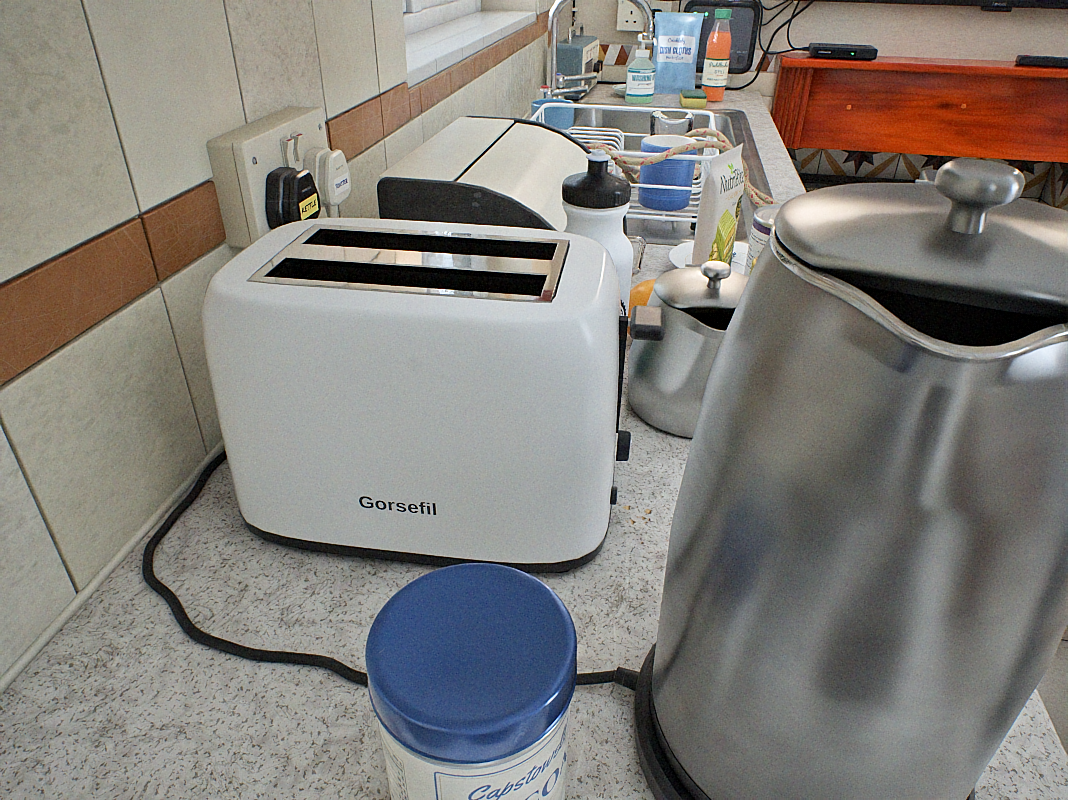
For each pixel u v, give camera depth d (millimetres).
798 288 234
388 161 923
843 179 2435
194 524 536
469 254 512
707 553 286
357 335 414
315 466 464
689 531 300
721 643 289
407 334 410
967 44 1976
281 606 472
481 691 275
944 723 259
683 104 1887
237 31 579
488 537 475
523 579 322
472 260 469
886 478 221
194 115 538
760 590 264
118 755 385
